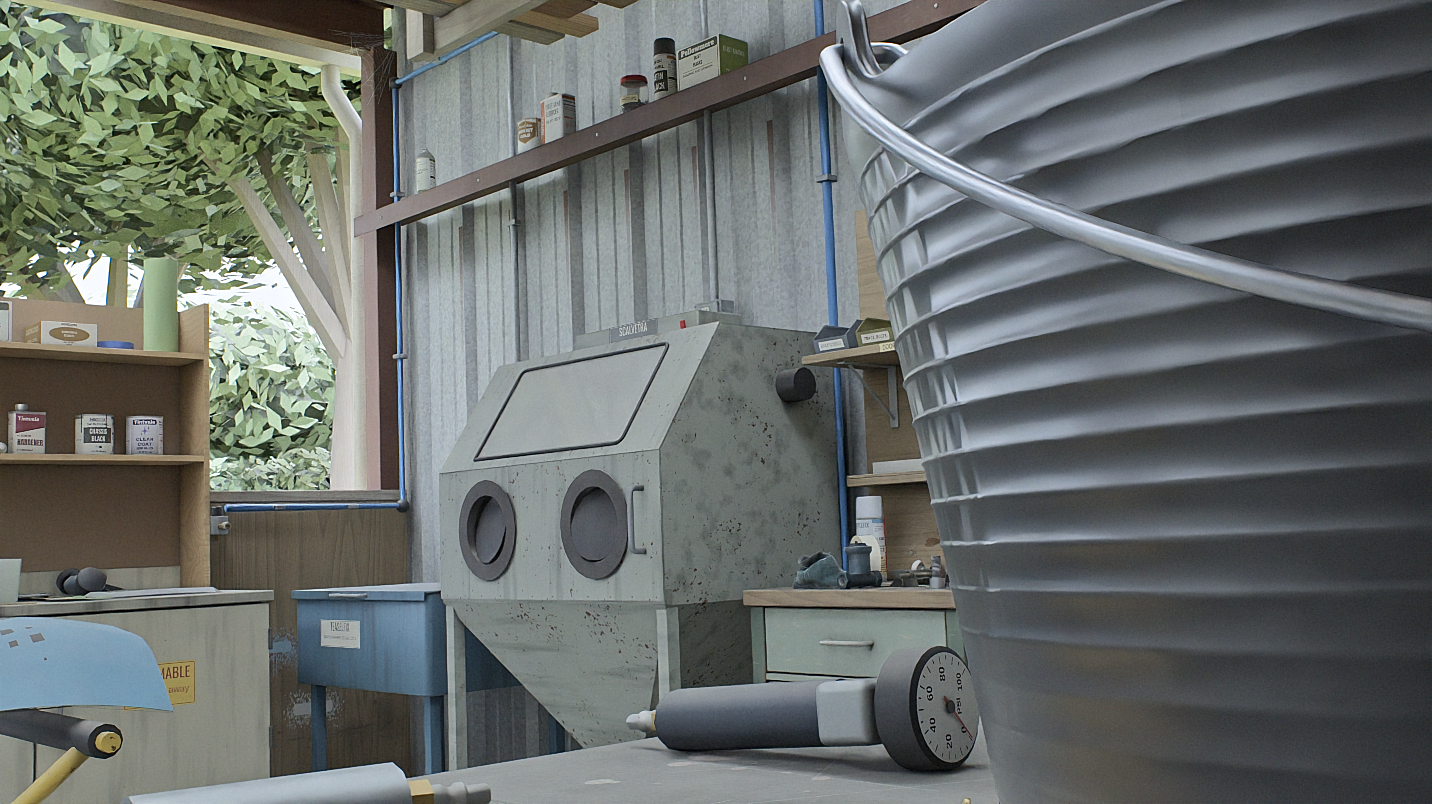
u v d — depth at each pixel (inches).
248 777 156.01
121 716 147.32
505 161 170.55
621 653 127.41
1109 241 11.05
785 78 144.11
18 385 163.88
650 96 164.85
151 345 169.98
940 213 13.76
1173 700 12.08
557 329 176.40
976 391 13.73
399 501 196.32
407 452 202.20
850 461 139.60
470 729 185.50
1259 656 11.45
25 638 71.96
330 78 215.35
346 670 162.82
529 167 166.78
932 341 14.46
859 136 15.42
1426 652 10.70
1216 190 11.23
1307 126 10.77
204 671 153.79
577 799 22.20
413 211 186.02
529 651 138.12
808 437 133.77
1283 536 11.20
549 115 167.62
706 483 124.12
